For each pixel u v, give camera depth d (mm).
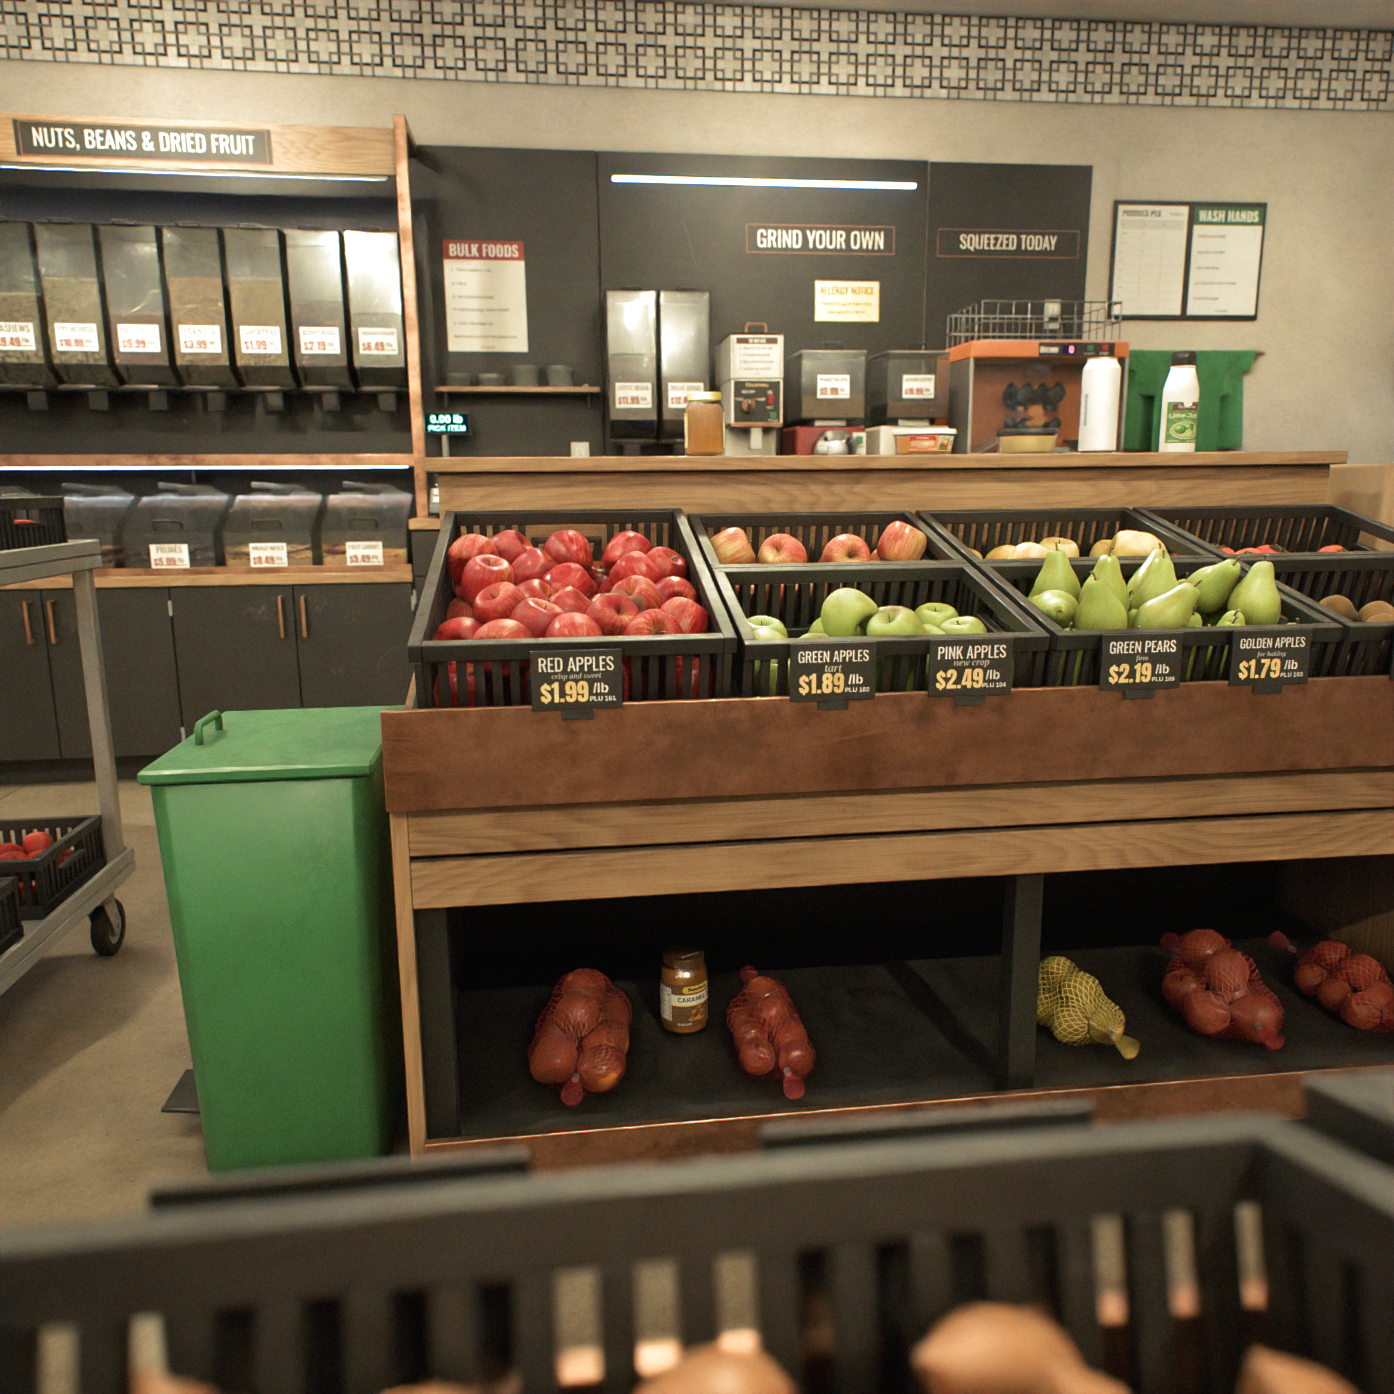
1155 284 4563
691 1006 1766
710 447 1955
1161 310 4586
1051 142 4412
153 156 3693
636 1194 312
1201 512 2019
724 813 1424
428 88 4076
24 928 2094
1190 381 2062
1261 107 4492
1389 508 2065
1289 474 2088
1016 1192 326
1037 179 4430
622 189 4210
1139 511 1991
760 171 4265
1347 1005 1785
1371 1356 293
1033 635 1418
